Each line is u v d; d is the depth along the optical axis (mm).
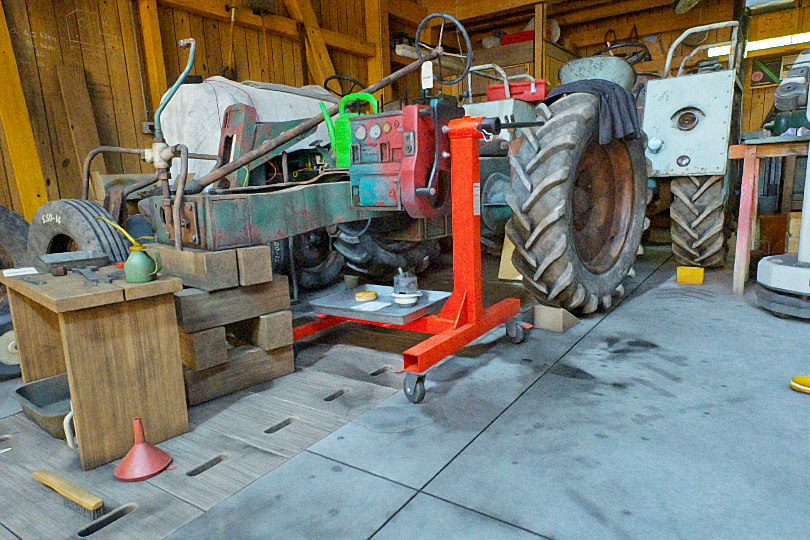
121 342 1416
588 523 1099
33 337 1805
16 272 1693
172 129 3326
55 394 1831
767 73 6938
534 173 2224
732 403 1616
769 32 6870
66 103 3652
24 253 2557
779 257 2606
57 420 1545
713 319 2473
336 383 1890
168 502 1236
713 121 3050
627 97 2487
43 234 2239
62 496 1285
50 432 1582
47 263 1649
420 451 1403
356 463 1358
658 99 3226
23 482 1356
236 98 3325
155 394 1493
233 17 4565
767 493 1182
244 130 2760
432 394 1758
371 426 1553
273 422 1610
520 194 2271
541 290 2385
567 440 1430
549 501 1174
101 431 1404
